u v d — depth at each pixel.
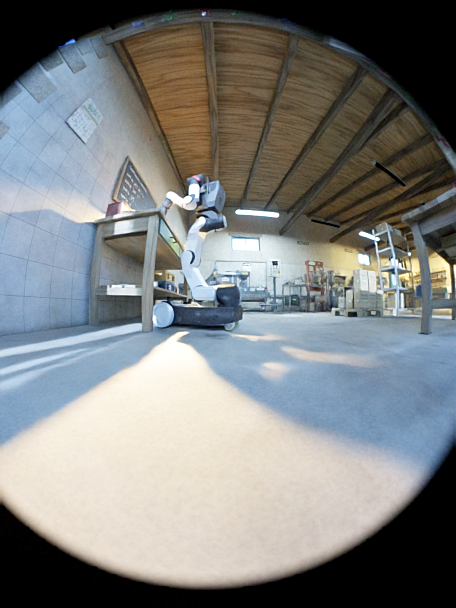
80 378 0.291
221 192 1.381
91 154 0.782
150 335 0.919
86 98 0.366
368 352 0.419
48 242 0.658
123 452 0.127
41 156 0.370
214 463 0.129
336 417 0.168
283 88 0.717
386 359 0.307
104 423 0.173
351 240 4.953
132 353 0.553
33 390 0.171
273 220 5.221
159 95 1.029
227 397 0.295
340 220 4.821
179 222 4.105
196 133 1.974
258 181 3.553
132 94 0.804
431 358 0.148
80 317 1.005
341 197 3.237
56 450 0.082
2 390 0.109
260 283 5.165
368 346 0.487
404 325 0.729
